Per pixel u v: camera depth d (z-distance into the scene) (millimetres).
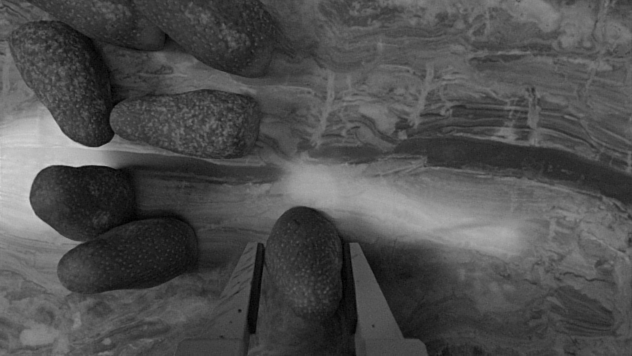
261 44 131
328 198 154
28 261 161
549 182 150
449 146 151
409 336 155
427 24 150
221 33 122
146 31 135
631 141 148
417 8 150
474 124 150
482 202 152
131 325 160
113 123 130
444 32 150
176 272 139
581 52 148
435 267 153
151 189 157
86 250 113
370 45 151
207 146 130
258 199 155
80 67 133
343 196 154
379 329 109
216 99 130
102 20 127
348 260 132
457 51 150
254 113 139
